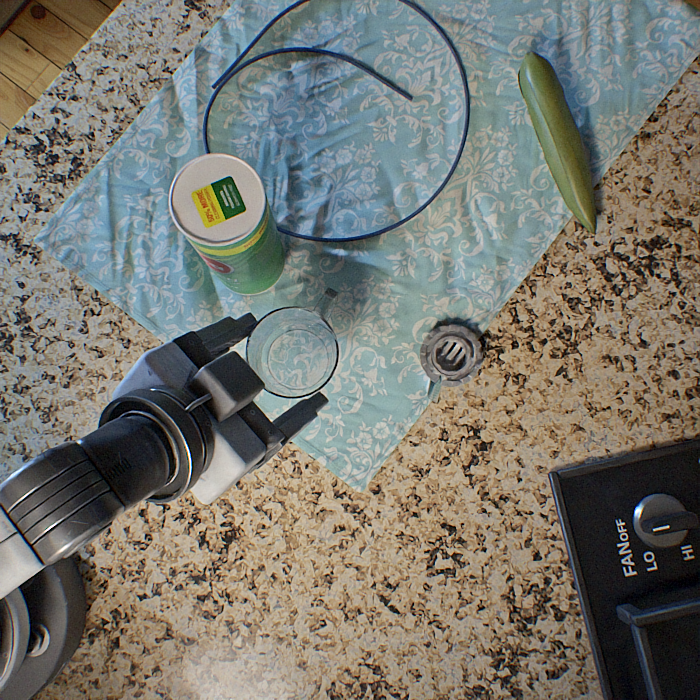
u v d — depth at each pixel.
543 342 0.687
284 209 0.700
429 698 0.650
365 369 0.683
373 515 0.668
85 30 1.689
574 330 0.689
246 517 0.667
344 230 0.698
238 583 0.660
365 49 0.719
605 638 0.649
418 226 0.698
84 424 0.676
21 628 0.566
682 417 0.680
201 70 0.716
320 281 0.692
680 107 0.715
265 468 0.672
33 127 0.709
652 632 0.650
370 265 0.694
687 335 0.689
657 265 0.697
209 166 0.521
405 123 0.711
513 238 0.698
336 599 0.659
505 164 0.706
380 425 0.677
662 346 0.688
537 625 0.658
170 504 0.668
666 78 0.717
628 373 0.685
